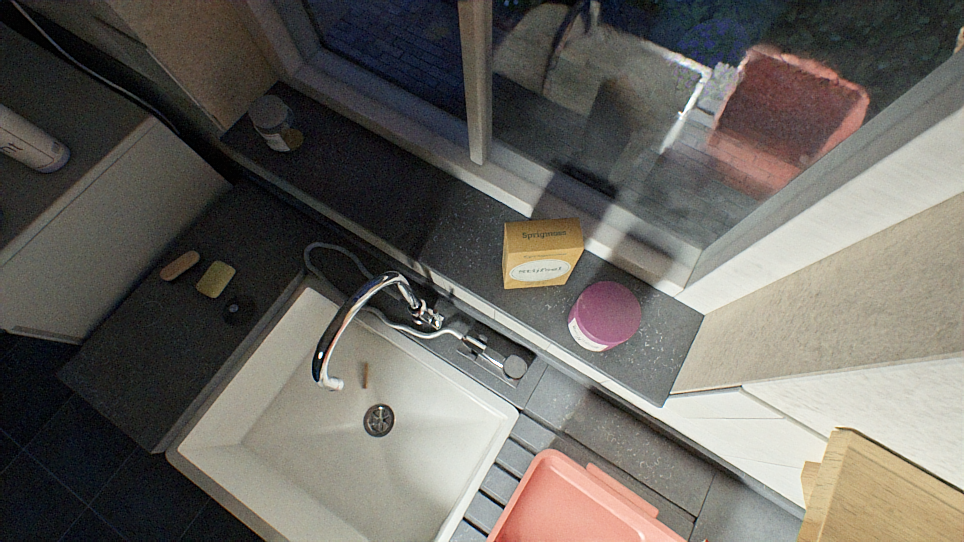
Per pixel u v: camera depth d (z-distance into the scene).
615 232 0.734
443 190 0.806
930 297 0.306
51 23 0.917
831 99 2.310
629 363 0.697
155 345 0.954
